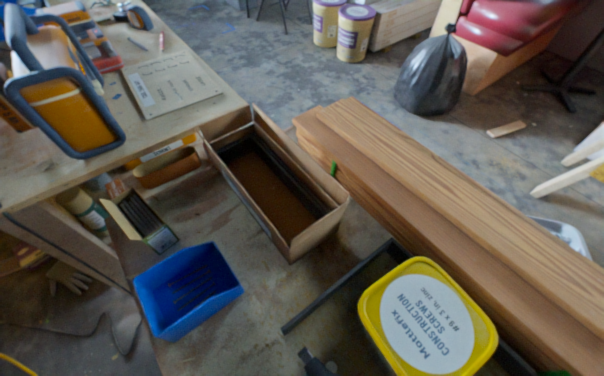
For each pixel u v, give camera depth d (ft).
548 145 5.919
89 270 2.770
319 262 1.750
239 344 1.474
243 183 2.112
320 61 7.930
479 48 6.304
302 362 1.427
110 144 2.111
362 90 7.088
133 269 1.716
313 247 1.778
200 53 8.162
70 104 1.785
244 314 1.561
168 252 1.785
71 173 2.002
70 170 2.018
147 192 3.268
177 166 3.278
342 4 7.497
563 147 5.886
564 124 6.335
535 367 1.389
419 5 7.935
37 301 3.950
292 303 1.601
